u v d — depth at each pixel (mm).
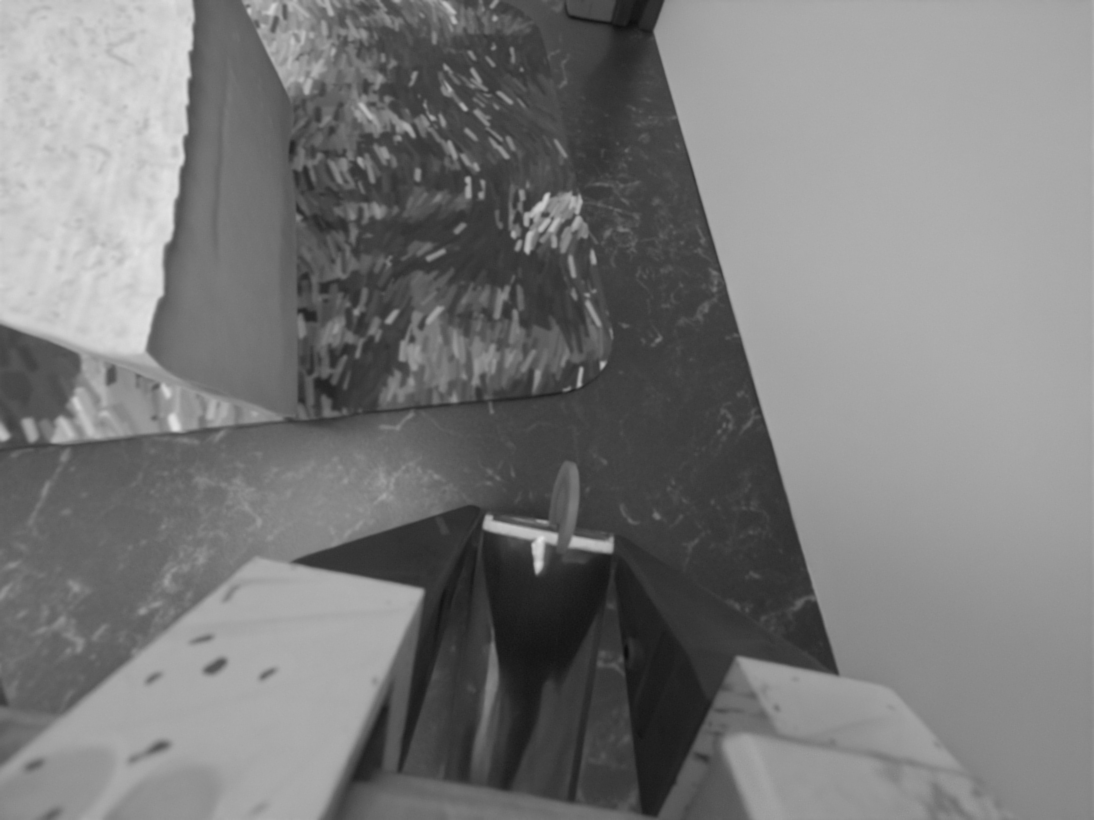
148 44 88
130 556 102
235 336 91
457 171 161
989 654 89
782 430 145
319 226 141
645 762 63
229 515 109
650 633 71
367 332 131
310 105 158
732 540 135
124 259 70
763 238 150
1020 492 83
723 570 131
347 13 180
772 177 144
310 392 121
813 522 134
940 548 97
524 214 161
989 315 86
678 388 151
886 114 105
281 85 145
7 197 70
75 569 99
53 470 105
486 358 136
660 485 137
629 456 138
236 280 95
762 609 129
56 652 93
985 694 90
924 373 99
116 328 65
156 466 110
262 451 116
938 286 95
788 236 138
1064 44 74
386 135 160
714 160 177
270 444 117
